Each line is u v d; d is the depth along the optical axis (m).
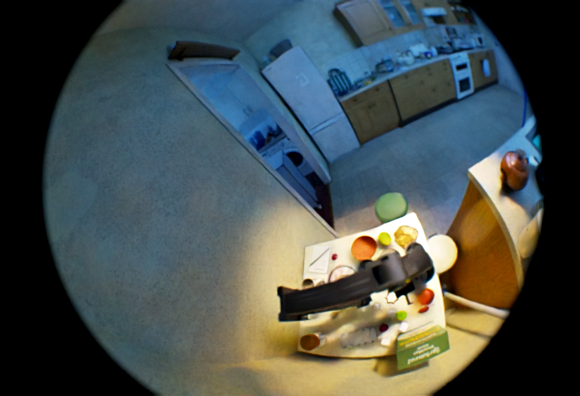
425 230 0.919
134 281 0.163
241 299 0.400
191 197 0.423
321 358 0.324
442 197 0.941
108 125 0.182
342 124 1.899
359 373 0.156
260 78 1.497
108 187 0.180
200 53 0.611
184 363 0.104
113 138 0.203
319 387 0.118
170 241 0.307
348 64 1.729
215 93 2.203
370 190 1.616
